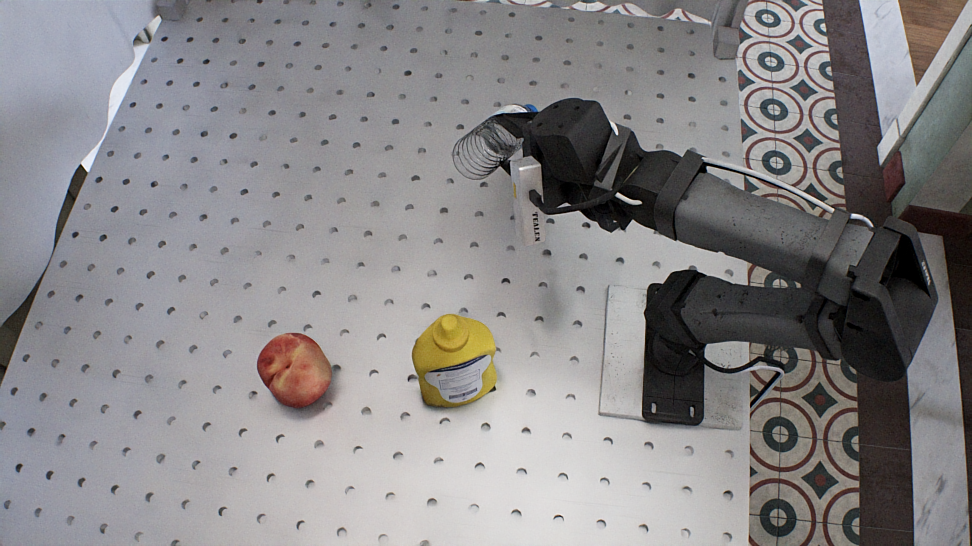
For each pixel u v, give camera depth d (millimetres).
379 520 896
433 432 945
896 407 1766
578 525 885
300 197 1116
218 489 917
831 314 667
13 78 970
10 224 985
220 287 1050
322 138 1166
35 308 1045
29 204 1040
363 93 1206
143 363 1000
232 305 1037
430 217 1092
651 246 1058
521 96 1191
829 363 1830
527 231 797
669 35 1246
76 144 1140
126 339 1023
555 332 1002
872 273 589
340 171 1135
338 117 1185
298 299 1038
